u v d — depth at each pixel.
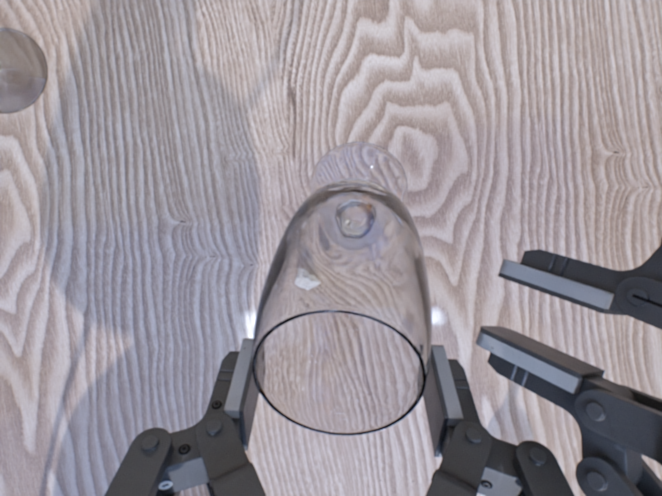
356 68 0.507
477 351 0.515
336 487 0.515
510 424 0.517
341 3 0.506
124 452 0.511
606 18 0.511
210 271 0.509
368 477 0.515
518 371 0.156
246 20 0.505
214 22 0.504
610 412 0.130
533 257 0.158
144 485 0.128
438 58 0.509
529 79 0.511
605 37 0.511
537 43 0.510
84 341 0.508
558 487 0.132
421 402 0.515
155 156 0.506
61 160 0.504
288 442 0.513
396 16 0.507
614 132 0.513
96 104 0.504
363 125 0.509
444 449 0.156
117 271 0.507
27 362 0.507
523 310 0.515
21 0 0.501
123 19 0.503
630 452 0.133
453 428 0.153
